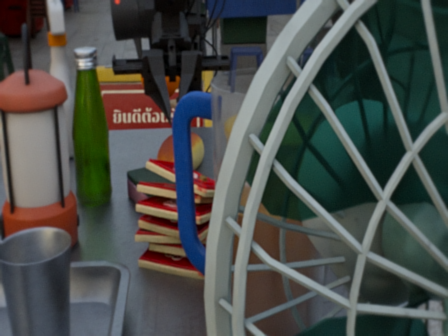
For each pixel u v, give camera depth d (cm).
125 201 90.0
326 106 15.8
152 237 70.2
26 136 69.6
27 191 71.1
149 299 65.0
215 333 18.4
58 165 72.2
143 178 88.2
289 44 16.9
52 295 52.7
